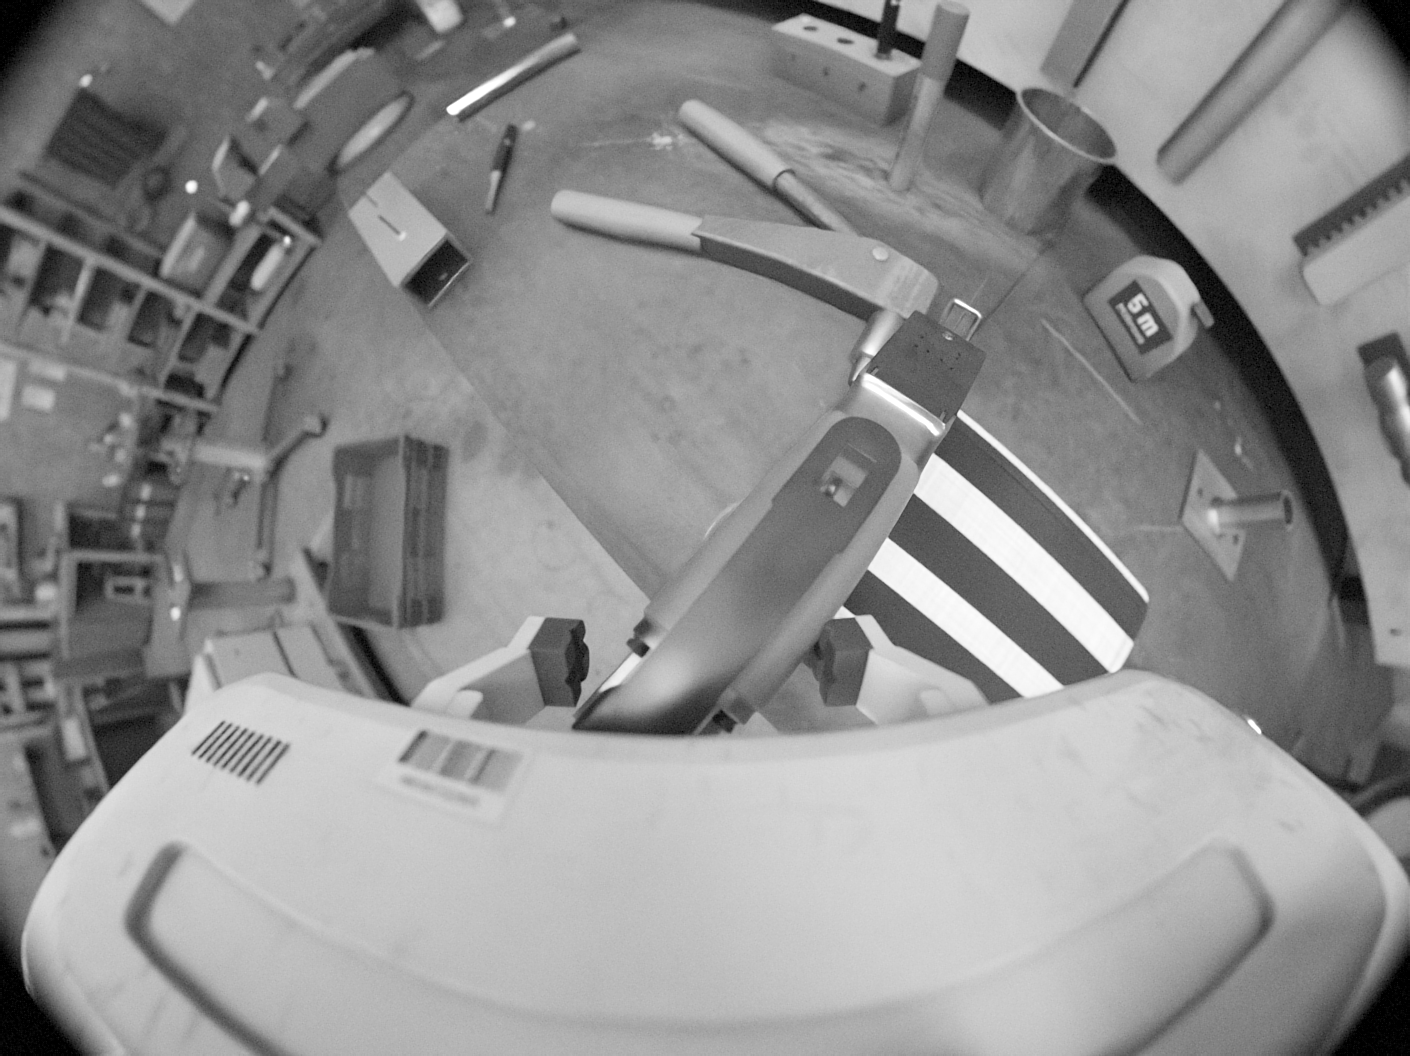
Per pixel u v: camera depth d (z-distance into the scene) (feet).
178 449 2.873
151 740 3.390
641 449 0.747
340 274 4.804
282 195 4.374
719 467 0.726
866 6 0.597
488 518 3.912
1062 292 0.666
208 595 2.432
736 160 0.744
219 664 2.184
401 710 0.173
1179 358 0.606
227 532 4.735
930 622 0.640
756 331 0.741
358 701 0.171
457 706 0.210
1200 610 0.551
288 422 4.621
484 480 3.959
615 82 0.885
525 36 1.018
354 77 0.773
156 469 4.701
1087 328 0.652
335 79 0.722
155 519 4.862
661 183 0.808
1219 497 0.545
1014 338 0.675
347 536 3.718
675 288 0.772
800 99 0.795
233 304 4.946
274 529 4.468
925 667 0.254
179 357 4.380
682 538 0.722
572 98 0.898
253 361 5.056
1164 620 0.570
